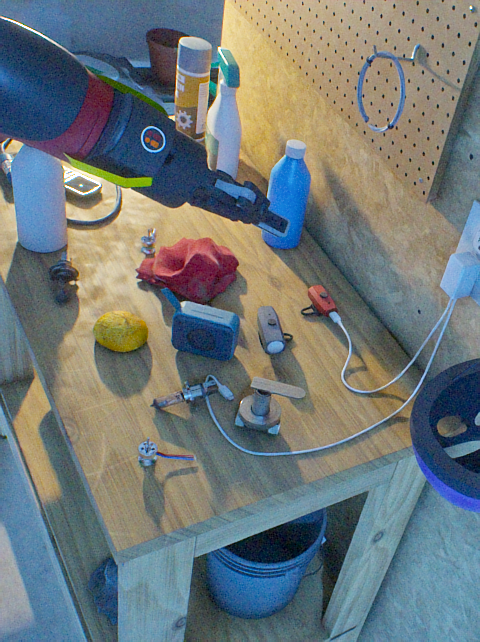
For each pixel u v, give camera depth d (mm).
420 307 1231
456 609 1344
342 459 1068
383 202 1250
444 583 1358
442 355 1210
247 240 1384
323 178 1389
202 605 1535
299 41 1310
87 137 665
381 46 1126
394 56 1043
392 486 1230
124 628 1064
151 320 1164
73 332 1102
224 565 1403
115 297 1179
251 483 995
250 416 1024
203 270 1223
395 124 1141
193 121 1550
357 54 1180
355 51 1183
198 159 740
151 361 1103
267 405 1024
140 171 684
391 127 1066
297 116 1416
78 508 1615
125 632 1065
